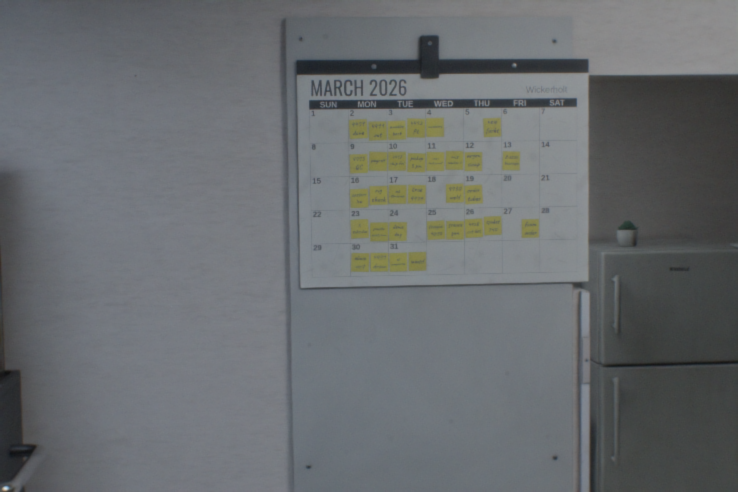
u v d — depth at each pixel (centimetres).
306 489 225.8
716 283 444.7
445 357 226.4
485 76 222.8
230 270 222.8
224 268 222.6
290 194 221.6
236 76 220.3
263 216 222.6
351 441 226.0
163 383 223.2
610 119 505.8
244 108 220.9
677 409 446.9
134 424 223.2
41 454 200.9
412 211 223.4
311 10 220.7
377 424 226.2
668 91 507.1
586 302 227.9
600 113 505.2
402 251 223.8
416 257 224.0
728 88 509.4
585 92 224.7
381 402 225.9
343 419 225.5
